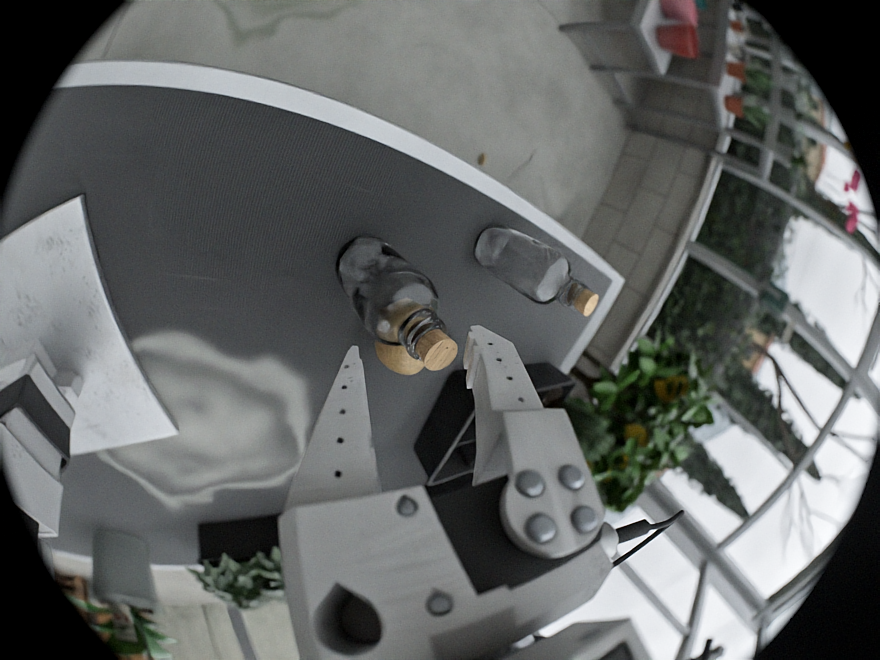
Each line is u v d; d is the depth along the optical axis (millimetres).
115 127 55
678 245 1152
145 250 101
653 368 549
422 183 171
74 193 55
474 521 52
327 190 144
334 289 183
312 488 56
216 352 158
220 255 130
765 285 739
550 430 63
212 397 172
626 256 1416
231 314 152
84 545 120
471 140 946
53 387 58
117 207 78
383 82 679
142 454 152
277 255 150
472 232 213
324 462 62
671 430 667
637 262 1363
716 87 473
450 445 281
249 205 125
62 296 67
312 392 221
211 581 175
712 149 871
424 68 699
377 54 608
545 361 410
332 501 54
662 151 1168
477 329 117
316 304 182
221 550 215
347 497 55
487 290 259
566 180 1297
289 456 248
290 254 154
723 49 360
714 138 881
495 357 101
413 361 189
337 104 119
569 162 1234
